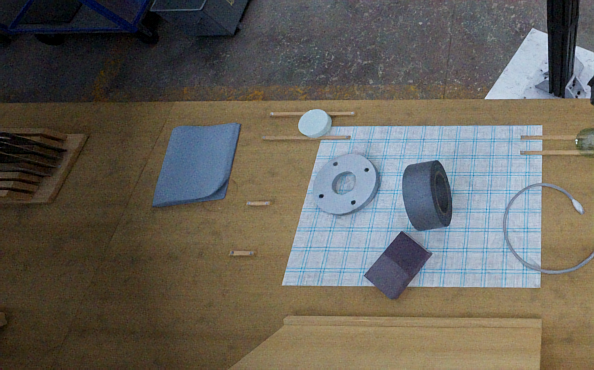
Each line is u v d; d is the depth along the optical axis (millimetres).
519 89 1148
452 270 623
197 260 646
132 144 741
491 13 1889
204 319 607
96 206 691
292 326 580
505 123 732
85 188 706
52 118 771
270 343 537
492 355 507
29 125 767
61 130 759
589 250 631
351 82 1750
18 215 689
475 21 1872
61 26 1761
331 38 1859
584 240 637
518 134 719
